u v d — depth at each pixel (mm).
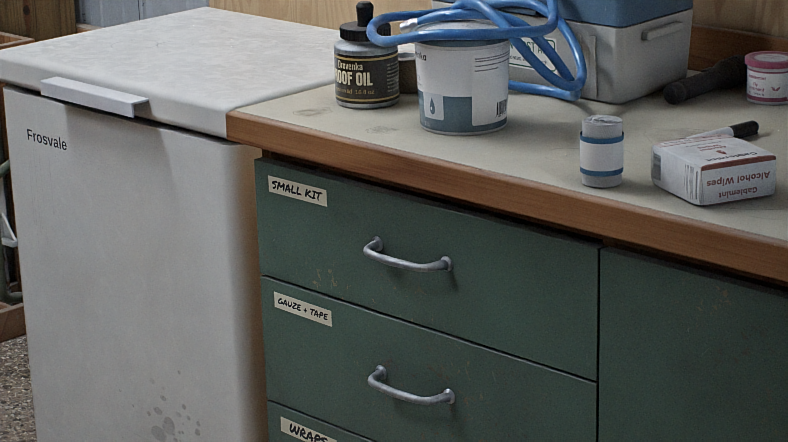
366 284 2482
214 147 2693
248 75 2817
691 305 2092
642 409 2184
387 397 2508
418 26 2447
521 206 2202
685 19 2606
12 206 4143
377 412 2531
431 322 2409
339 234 2496
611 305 2178
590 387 2235
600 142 2140
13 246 4071
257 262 2744
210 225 2745
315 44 3020
